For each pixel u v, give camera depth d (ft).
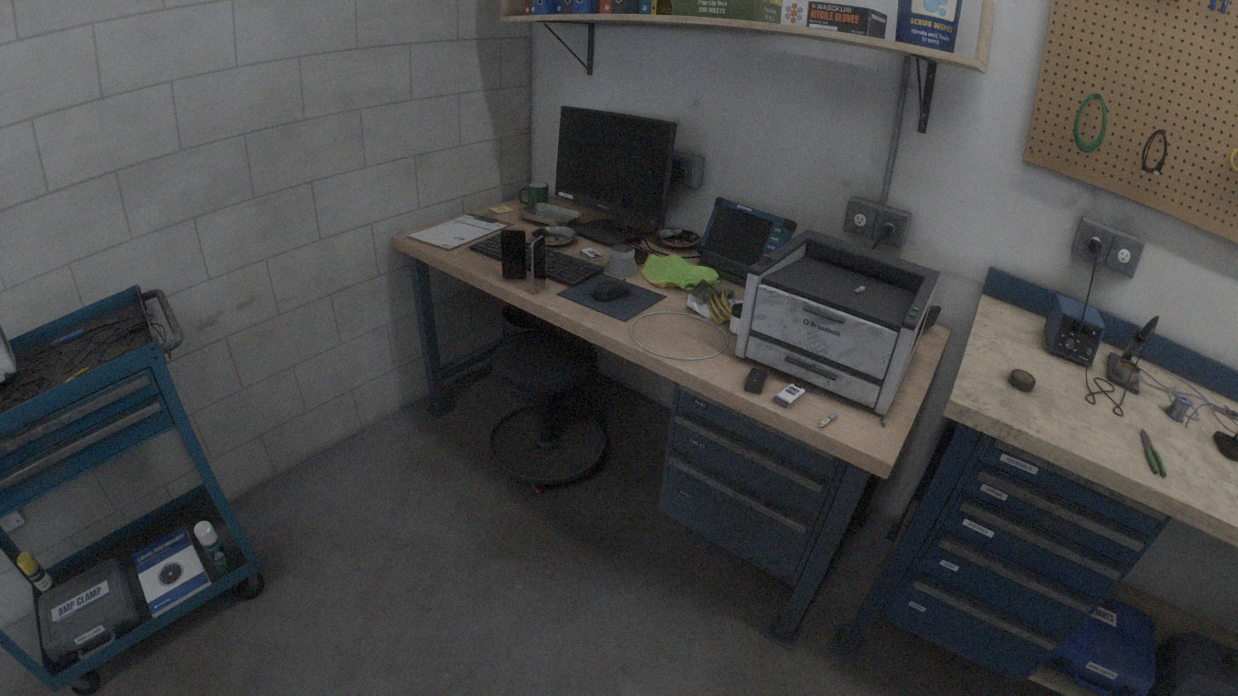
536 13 5.299
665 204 5.539
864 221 4.828
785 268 4.123
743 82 5.249
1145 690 2.764
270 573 4.748
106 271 3.679
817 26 3.890
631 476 6.507
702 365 4.062
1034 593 3.073
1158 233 3.200
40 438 2.453
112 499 4.177
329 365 6.144
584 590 5.081
